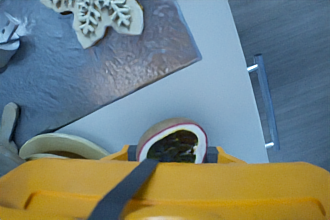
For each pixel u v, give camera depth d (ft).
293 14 2.670
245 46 2.946
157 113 0.562
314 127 3.522
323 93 3.194
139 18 0.420
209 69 0.493
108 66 0.504
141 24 0.427
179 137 0.481
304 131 3.576
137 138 0.607
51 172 0.356
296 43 2.857
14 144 0.645
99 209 0.211
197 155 0.518
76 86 0.537
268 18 2.732
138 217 0.205
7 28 0.418
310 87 3.164
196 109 0.548
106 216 0.201
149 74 0.508
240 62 0.480
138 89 0.530
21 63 0.515
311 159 3.890
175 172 0.361
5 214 0.200
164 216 0.198
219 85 0.511
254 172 0.352
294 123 3.508
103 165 0.387
